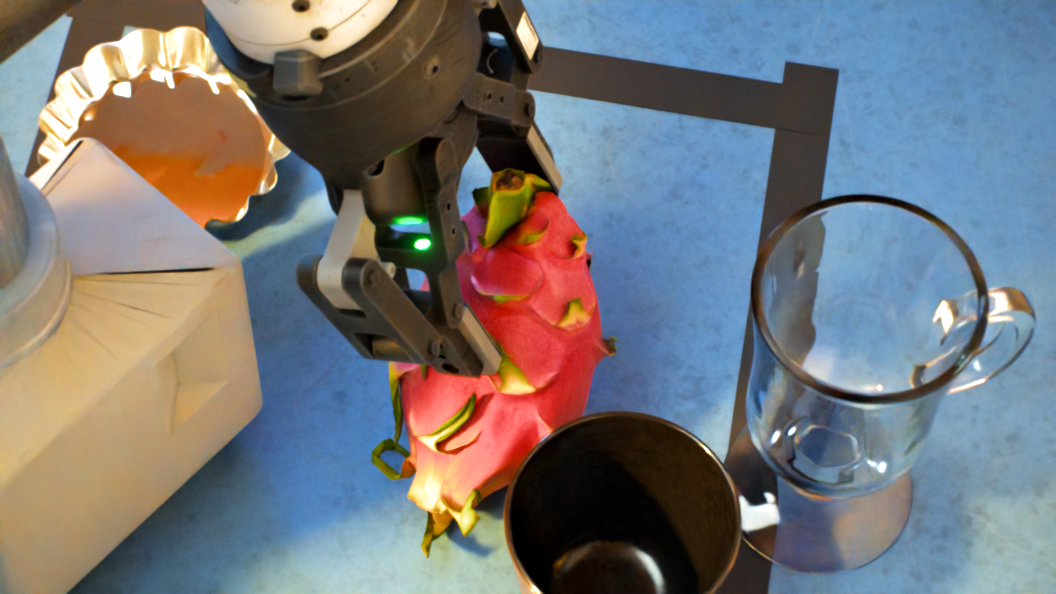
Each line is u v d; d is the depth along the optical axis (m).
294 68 0.763
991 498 0.964
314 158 0.807
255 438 0.970
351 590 0.941
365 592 0.941
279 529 0.952
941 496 0.964
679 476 0.906
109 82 1.042
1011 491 0.966
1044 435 0.977
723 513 0.887
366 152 0.797
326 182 0.817
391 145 0.796
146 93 1.042
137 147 1.029
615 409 0.979
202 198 1.019
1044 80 1.054
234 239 1.011
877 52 1.059
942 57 1.059
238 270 0.862
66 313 0.819
